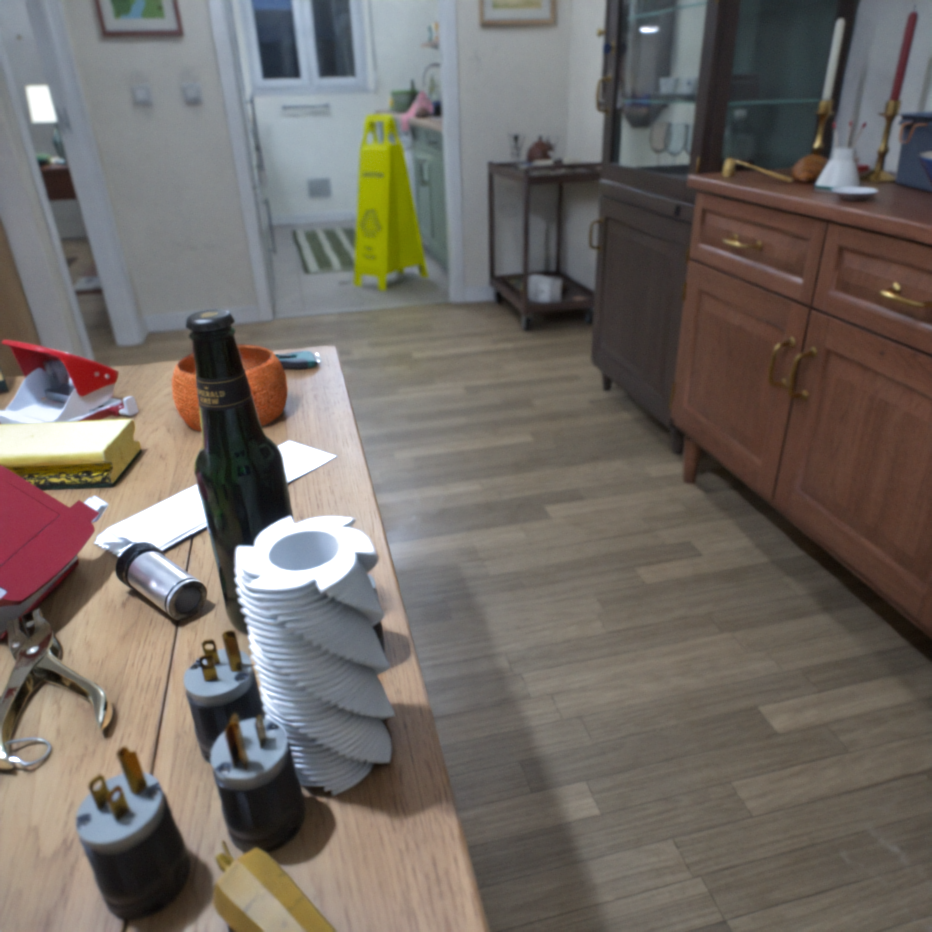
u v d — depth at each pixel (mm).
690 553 1877
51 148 5914
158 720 457
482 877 1127
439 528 2017
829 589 1730
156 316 3717
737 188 1635
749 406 1731
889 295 1217
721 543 1913
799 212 1449
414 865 367
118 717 460
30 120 5794
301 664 361
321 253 5384
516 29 3521
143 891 339
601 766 1303
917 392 1250
